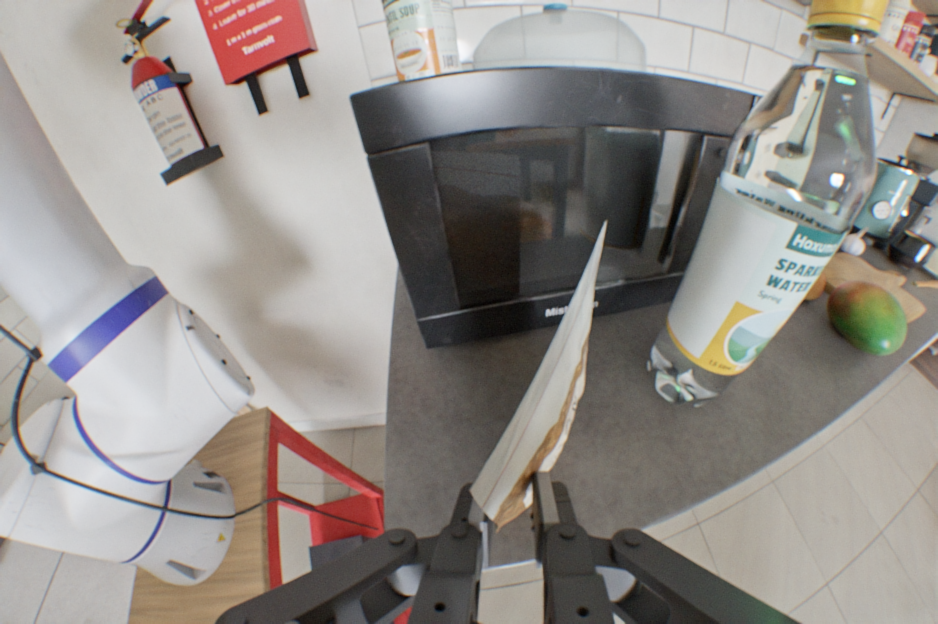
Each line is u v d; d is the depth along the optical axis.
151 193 0.429
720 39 0.309
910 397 0.548
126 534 0.160
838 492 0.512
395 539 0.067
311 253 0.630
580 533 0.064
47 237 0.106
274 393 1.024
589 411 0.237
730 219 0.118
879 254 0.293
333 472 0.647
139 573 0.218
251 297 0.690
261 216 0.541
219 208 0.503
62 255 0.119
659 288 0.276
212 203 0.491
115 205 0.414
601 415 0.232
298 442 0.522
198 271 0.600
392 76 0.392
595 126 0.160
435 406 0.269
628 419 0.223
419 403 0.274
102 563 0.300
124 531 0.158
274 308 0.729
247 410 1.032
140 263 0.538
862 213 0.316
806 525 0.504
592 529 0.165
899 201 0.229
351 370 0.957
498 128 0.160
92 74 0.221
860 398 0.147
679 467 0.179
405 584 0.062
